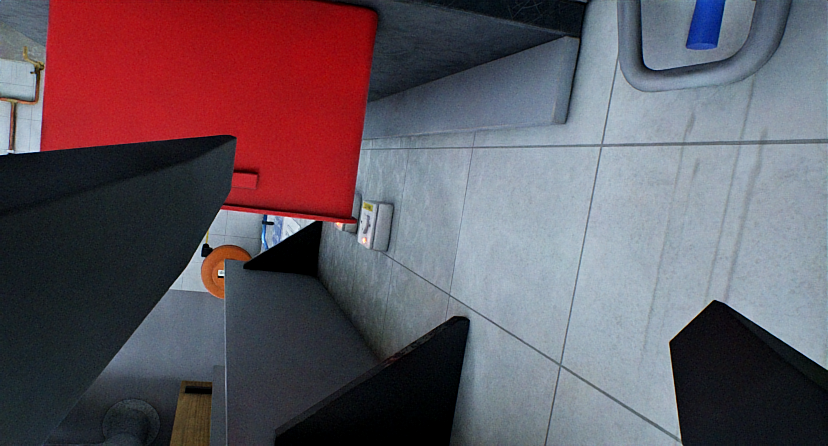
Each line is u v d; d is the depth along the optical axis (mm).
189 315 3675
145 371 3672
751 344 65
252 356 929
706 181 362
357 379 664
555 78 509
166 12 466
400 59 700
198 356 3728
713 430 67
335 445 658
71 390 59
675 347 79
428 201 841
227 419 698
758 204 326
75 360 57
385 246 1008
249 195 498
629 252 423
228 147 75
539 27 493
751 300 324
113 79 468
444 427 683
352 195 516
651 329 394
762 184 324
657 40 416
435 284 783
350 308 1233
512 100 583
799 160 305
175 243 68
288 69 487
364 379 655
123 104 472
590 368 452
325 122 499
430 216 827
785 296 305
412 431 675
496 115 614
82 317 55
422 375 667
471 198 699
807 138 302
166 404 3733
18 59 3247
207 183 71
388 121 1023
